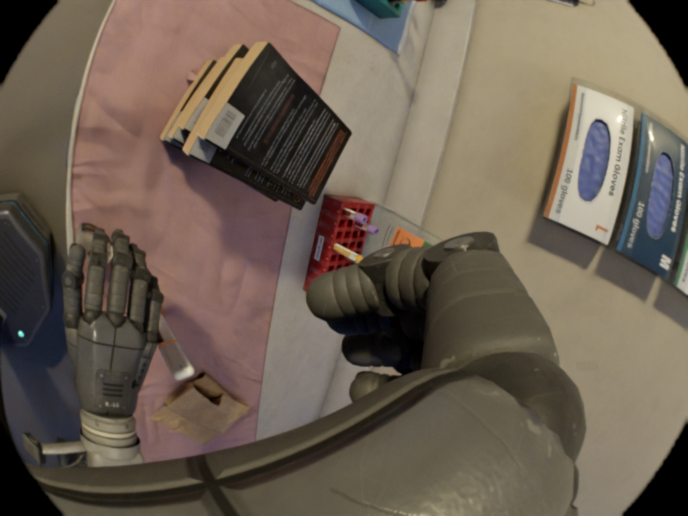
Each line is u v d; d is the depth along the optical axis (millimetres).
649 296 340
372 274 66
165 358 310
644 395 323
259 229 472
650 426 287
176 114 291
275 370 645
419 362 88
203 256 415
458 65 531
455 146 585
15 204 516
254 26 316
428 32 557
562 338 467
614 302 394
